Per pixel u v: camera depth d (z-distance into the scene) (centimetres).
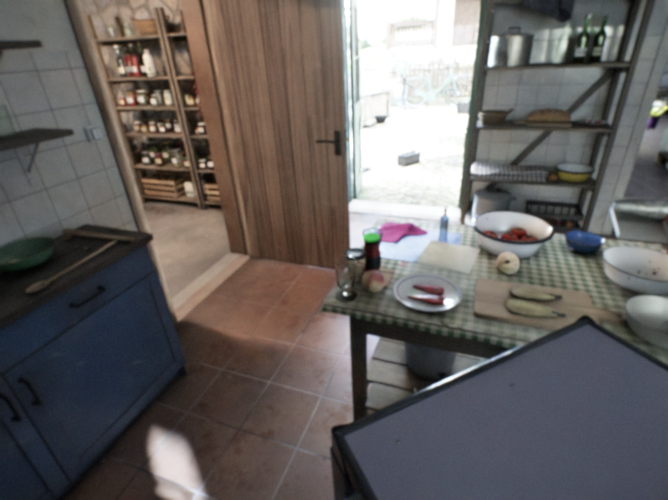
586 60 281.2
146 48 404.0
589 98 291.6
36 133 145.2
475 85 314.0
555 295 126.0
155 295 178.3
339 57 224.5
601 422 55.6
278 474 157.6
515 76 301.6
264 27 231.5
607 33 270.8
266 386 199.2
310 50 228.4
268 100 252.3
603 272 142.8
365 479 49.6
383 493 48.3
